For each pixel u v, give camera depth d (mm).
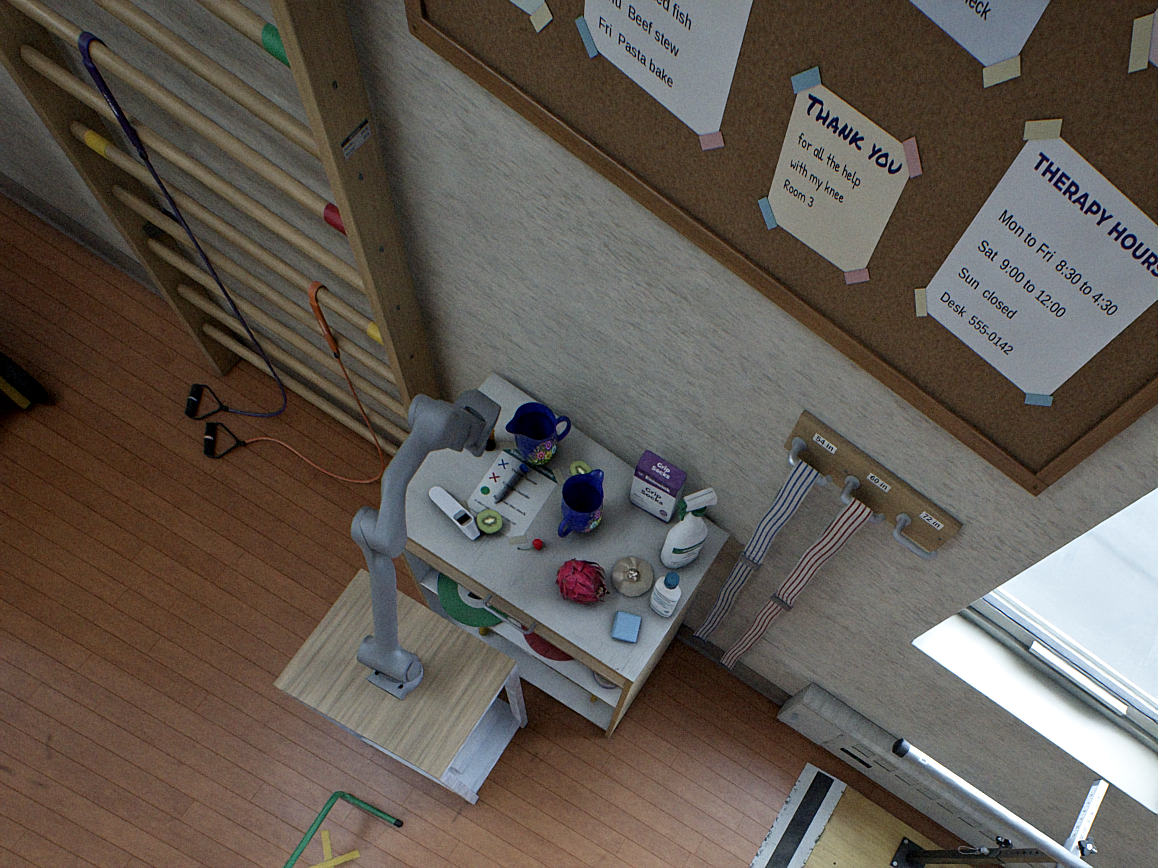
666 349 1258
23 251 2114
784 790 2415
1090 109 669
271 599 2131
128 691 2010
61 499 2041
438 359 1686
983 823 2251
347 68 1031
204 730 2039
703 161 912
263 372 2221
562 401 1568
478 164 1119
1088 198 730
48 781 1935
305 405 2236
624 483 1606
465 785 1841
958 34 671
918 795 2340
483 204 1186
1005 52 665
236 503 2147
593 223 1102
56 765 1945
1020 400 970
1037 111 691
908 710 2000
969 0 646
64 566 2018
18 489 2020
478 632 2172
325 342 1911
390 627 1299
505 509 1534
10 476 2020
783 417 1252
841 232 897
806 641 1960
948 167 772
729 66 799
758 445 1353
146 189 1706
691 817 2328
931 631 1688
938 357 979
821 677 2113
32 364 2075
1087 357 871
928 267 879
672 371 1299
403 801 2133
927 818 2524
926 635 1683
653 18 797
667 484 1467
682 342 1223
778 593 1669
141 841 1964
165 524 2094
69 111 1454
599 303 1246
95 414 2094
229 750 2046
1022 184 749
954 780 1553
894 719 2100
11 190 2100
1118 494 1030
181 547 2095
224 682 2069
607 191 1038
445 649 1535
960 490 1183
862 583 1572
